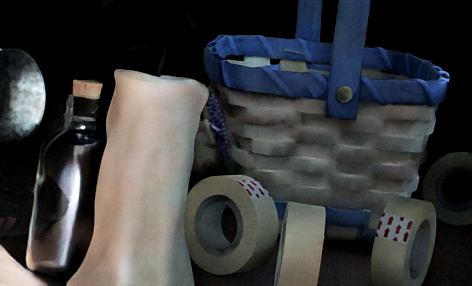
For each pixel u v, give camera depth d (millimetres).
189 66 2217
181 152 657
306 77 854
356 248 905
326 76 853
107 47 1134
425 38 2538
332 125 865
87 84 700
